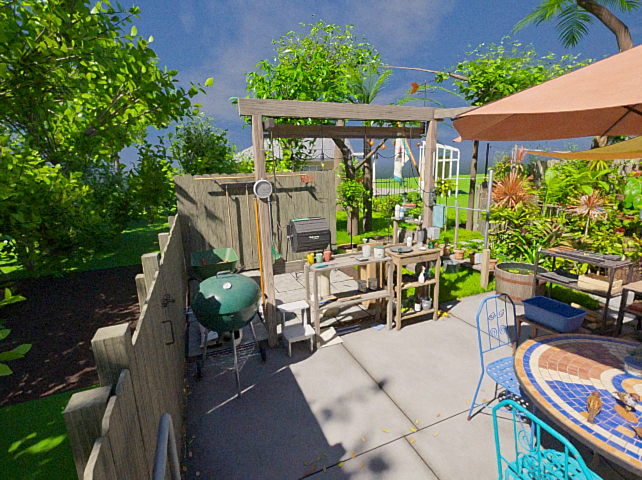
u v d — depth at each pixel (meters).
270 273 3.114
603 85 0.883
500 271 4.152
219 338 2.529
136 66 5.725
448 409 2.364
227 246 5.628
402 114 3.365
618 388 1.486
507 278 4.064
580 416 1.330
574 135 2.051
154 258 2.005
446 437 2.122
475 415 2.300
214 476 1.906
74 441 0.928
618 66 0.955
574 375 1.586
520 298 4.019
